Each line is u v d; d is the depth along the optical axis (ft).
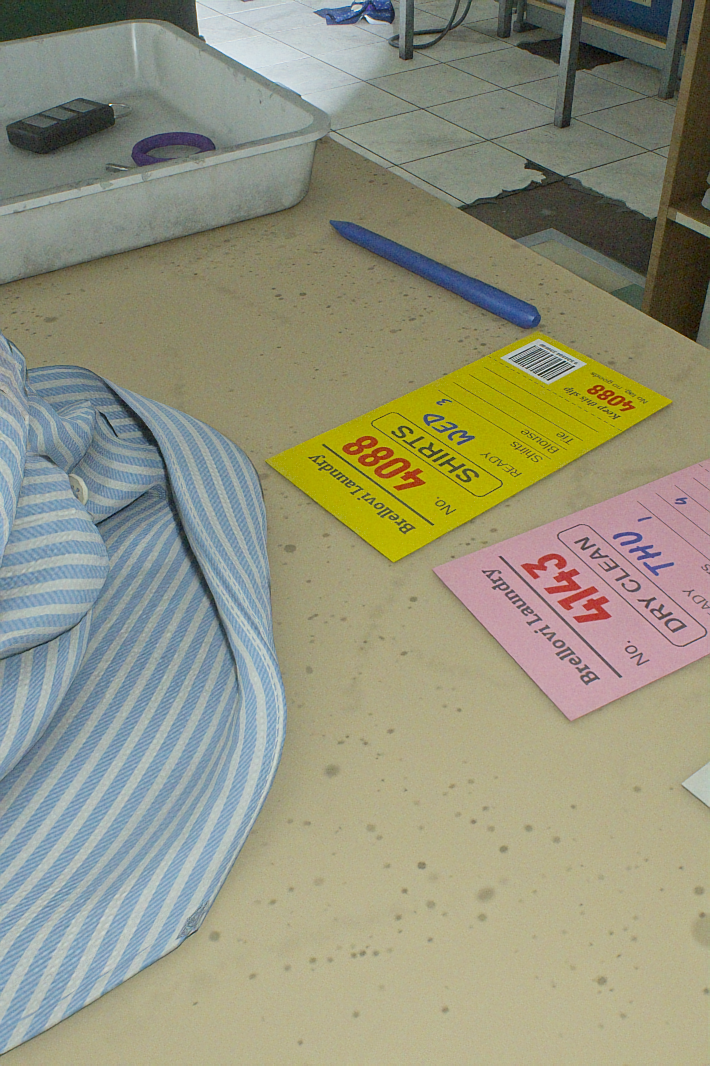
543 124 10.551
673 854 0.907
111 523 1.225
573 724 1.015
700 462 1.316
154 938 0.845
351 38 12.826
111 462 1.188
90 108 2.158
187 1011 0.810
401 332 1.575
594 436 1.360
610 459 1.332
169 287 1.692
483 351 1.531
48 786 0.961
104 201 1.687
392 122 10.648
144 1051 0.788
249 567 1.084
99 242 1.732
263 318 1.612
